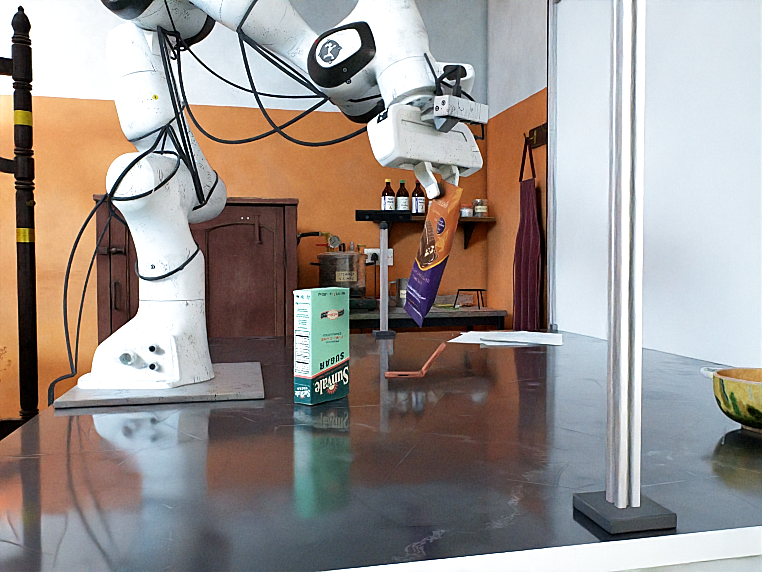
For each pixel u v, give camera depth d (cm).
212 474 63.5
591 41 180.4
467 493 58.1
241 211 239.1
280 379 115.9
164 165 101.1
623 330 50.9
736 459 67.9
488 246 367.5
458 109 81.1
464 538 48.5
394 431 79.7
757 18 122.0
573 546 47.4
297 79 94.9
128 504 55.6
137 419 86.2
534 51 310.0
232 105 334.0
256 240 240.4
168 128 105.9
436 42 358.9
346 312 99.6
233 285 240.1
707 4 135.1
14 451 71.5
